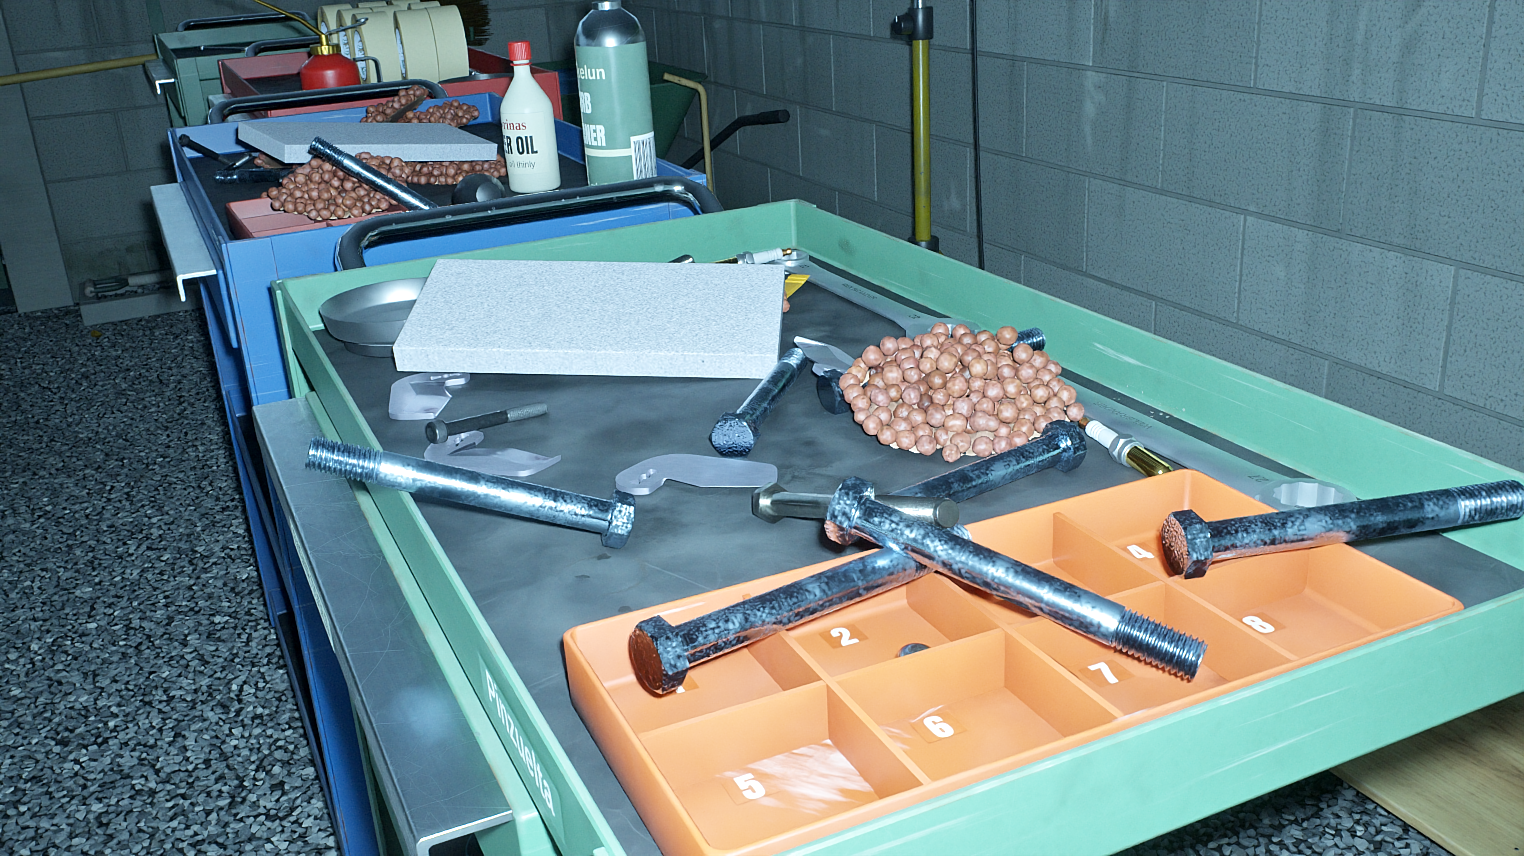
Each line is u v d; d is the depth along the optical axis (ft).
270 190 4.239
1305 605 1.822
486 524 2.228
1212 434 2.410
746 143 12.863
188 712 6.804
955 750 1.563
